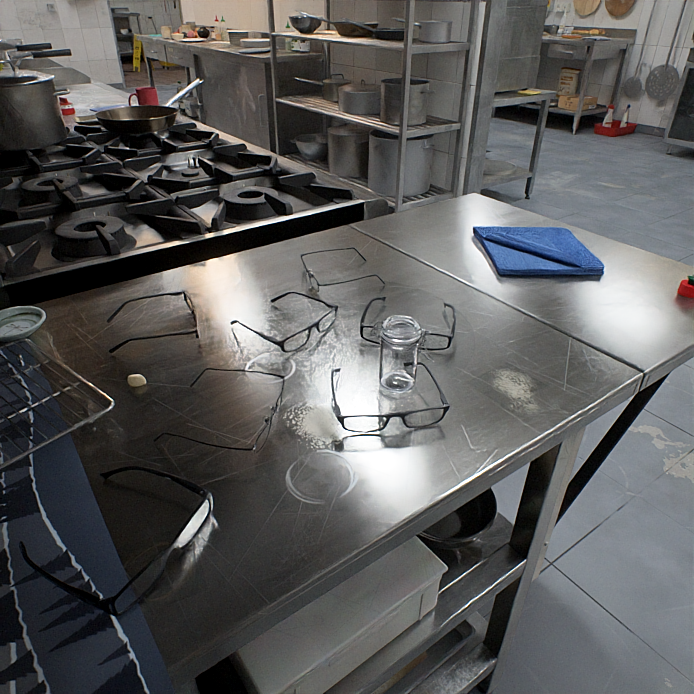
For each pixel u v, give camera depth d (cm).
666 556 148.7
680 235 344.6
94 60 812.9
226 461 63.2
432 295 97.9
